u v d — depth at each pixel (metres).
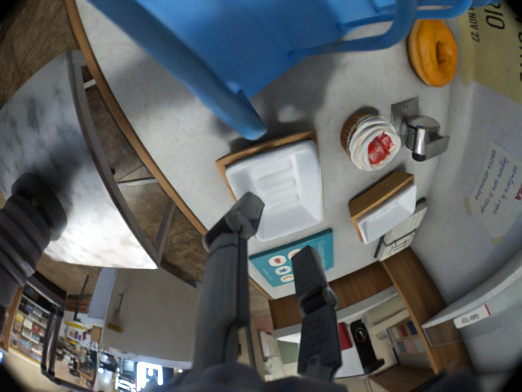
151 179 0.810
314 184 0.181
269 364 4.475
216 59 0.120
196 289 1.742
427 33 0.091
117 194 0.315
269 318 3.493
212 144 0.185
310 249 0.103
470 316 0.115
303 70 0.150
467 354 0.118
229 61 0.123
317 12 0.100
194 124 0.168
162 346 0.938
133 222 0.369
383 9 0.086
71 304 1.905
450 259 0.259
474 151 0.159
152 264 0.441
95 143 0.241
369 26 0.118
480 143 0.142
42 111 0.145
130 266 0.439
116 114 0.140
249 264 0.342
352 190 0.261
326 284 0.078
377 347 0.906
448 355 0.158
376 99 0.174
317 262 0.092
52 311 0.205
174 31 0.097
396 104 0.177
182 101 0.151
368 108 0.181
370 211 0.235
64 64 0.121
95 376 1.494
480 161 0.151
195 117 0.164
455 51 0.094
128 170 0.953
